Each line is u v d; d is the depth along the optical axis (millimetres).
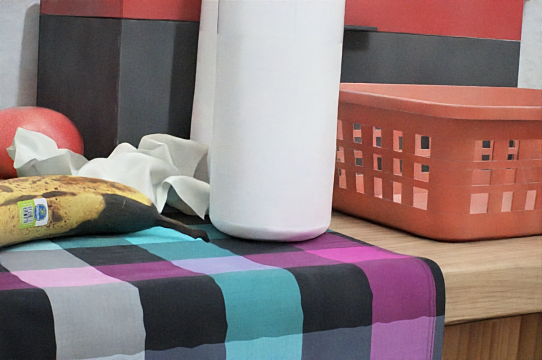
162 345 519
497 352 683
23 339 482
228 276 551
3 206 573
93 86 878
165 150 729
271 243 654
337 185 771
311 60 632
